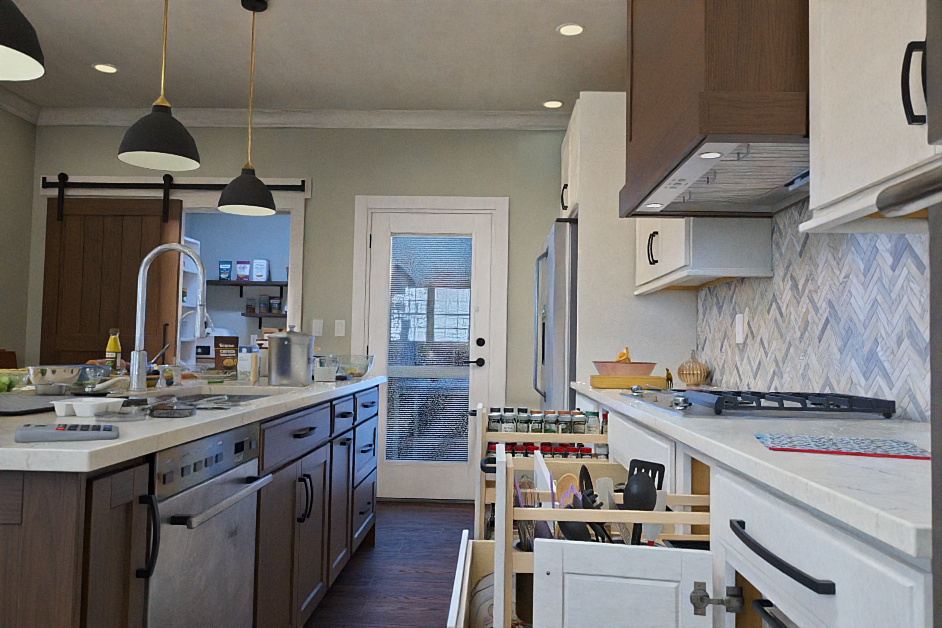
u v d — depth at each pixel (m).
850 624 0.850
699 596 1.367
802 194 2.434
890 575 0.769
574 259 3.859
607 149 3.837
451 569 3.550
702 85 1.764
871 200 1.412
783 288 2.646
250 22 3.790
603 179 3.829
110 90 4.858
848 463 1.081
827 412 1.901
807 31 1.747
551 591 1.424
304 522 2.462
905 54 1.255
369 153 5.218
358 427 3.371
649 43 2.435
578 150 3.892
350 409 3.177
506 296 5.119
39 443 1.125
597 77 4.458
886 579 0.774
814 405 1.932
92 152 5.284
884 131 1.390
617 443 2.450
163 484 1.376
